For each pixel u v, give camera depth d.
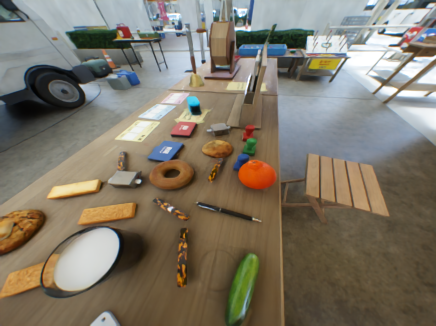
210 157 0.410
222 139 0.468
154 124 0.545
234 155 0.413
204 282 0.218
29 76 1.607
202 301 0.203
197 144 0.454
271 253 0.241
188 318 0.192
